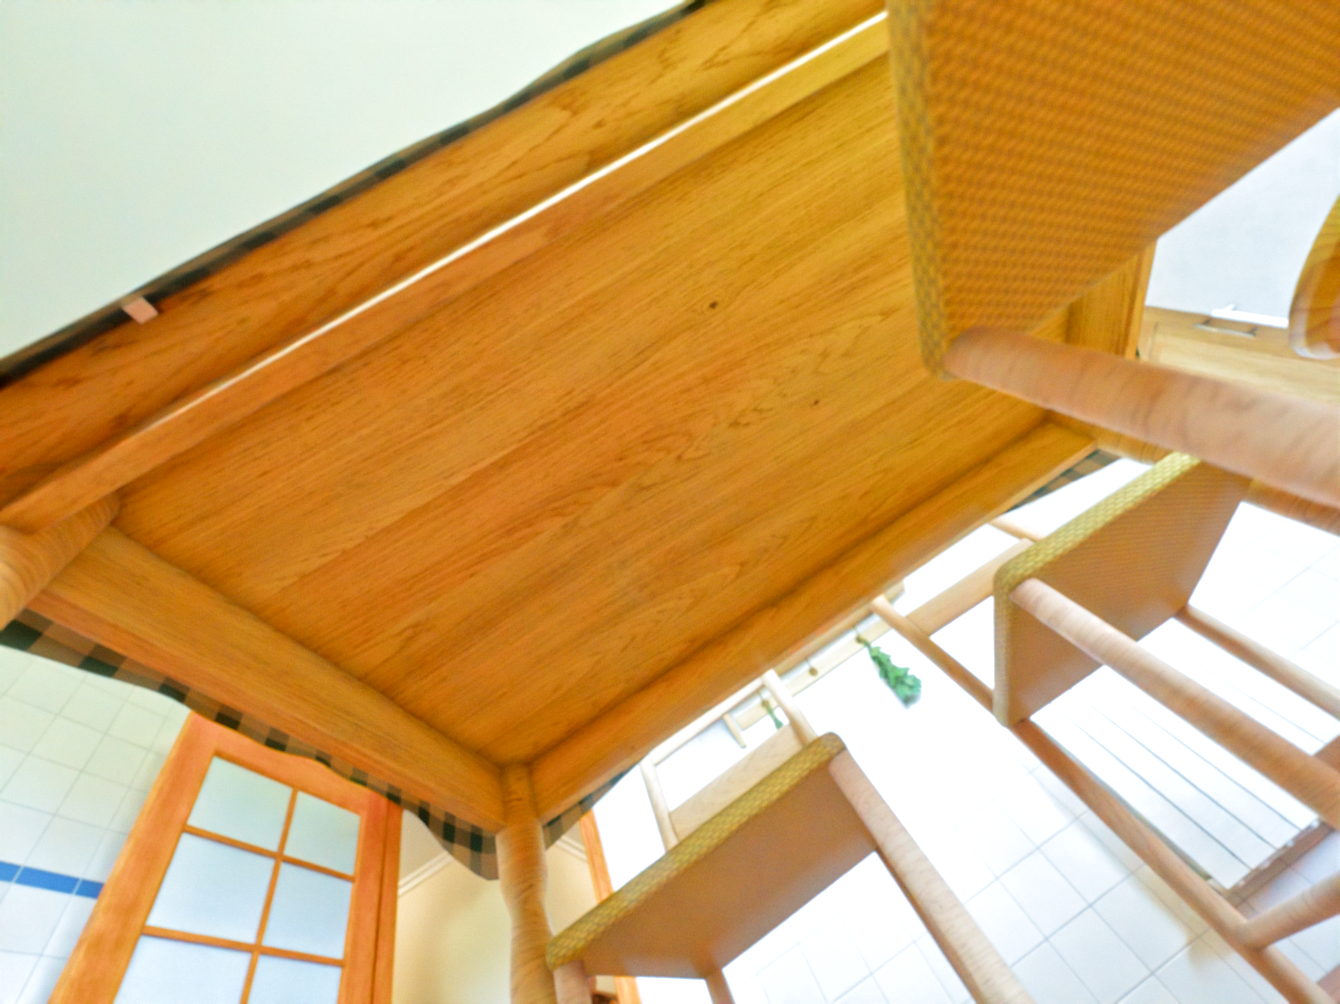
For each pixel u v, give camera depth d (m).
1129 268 0.671
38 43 1.359
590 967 0.577
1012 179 0.278
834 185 0.537
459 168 0.409
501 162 0.418
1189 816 1.292
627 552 0.672
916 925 1.442
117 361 0.386
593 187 0.374
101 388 0.390
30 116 1.412
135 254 1.621
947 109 0.244
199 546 0.470
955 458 0.846
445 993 3.100
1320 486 0.191
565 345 0.510
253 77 1.535
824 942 1.492
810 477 0.736
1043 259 0.316
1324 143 1.257
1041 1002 1.257
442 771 0.651
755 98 0.387
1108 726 1.486
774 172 0.506
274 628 0.533
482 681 0.683
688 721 0.761
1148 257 0.652
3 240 1.501
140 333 0.384
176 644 0.427
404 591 0.573
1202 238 1.567
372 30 1.583
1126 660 0.445
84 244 1.568
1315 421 0.192
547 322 0.492
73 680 1.790
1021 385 0.288
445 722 0.693
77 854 1.547
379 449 0.490
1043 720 1.559
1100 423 0.261
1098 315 0.740
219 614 0.482
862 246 0.585
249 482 0.460
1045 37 0.246
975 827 1.545
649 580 0.712
